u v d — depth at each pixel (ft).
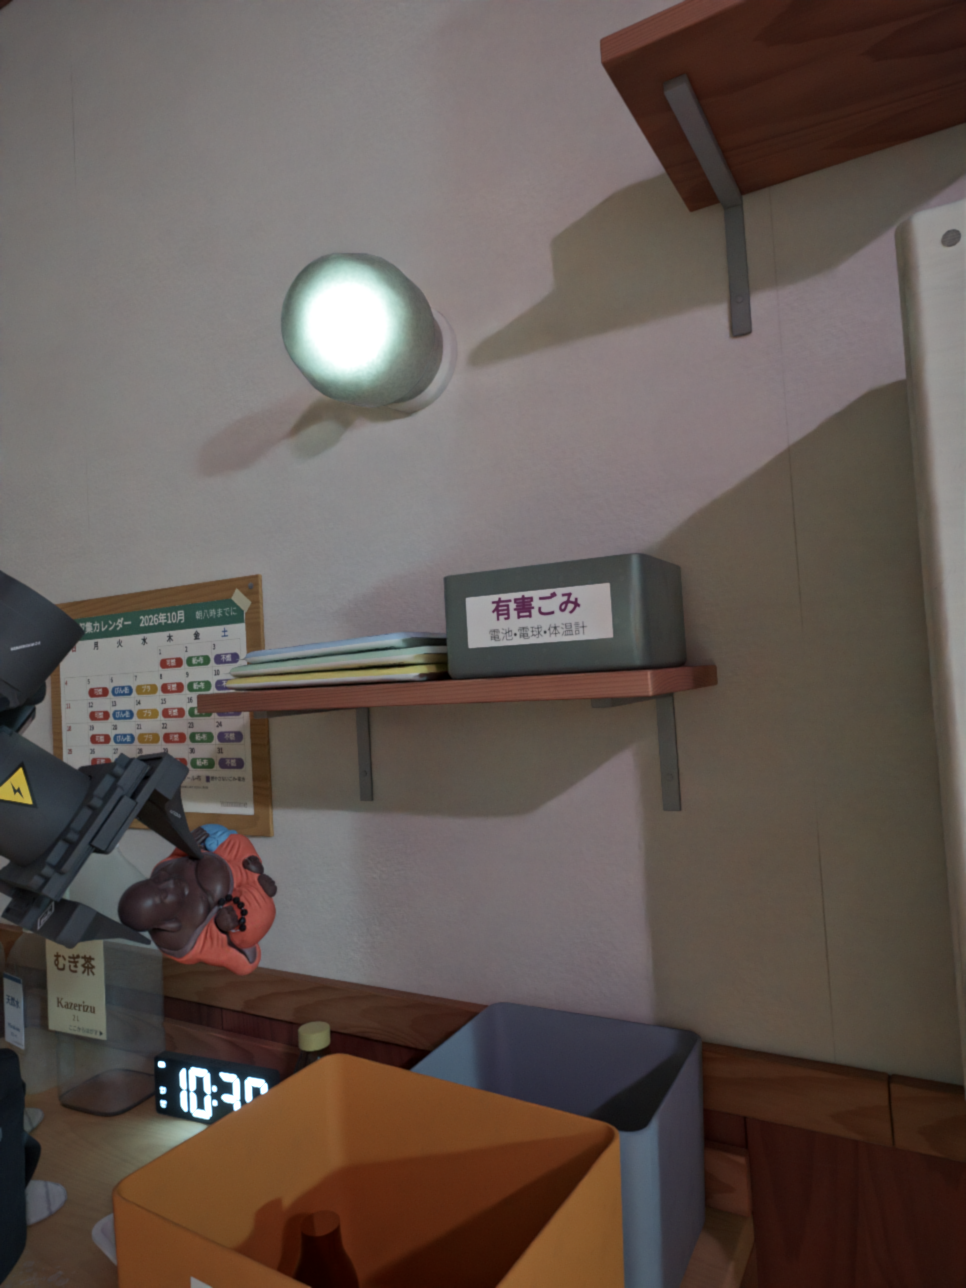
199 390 3.420
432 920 2.833
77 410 3.816
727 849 2.346
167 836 1.764
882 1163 2.121
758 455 2.314
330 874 3.055
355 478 3.015
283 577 3.183
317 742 3.091
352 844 3.006
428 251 2.867
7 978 3.229
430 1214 1.967
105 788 1.477
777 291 2.293
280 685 2.444
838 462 2.212
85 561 3.777
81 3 3.830
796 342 2.268
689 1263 2.086
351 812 3.009
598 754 2.541
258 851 3.233
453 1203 1.933
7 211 4.104
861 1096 2.117
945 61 1.848
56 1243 2.303
